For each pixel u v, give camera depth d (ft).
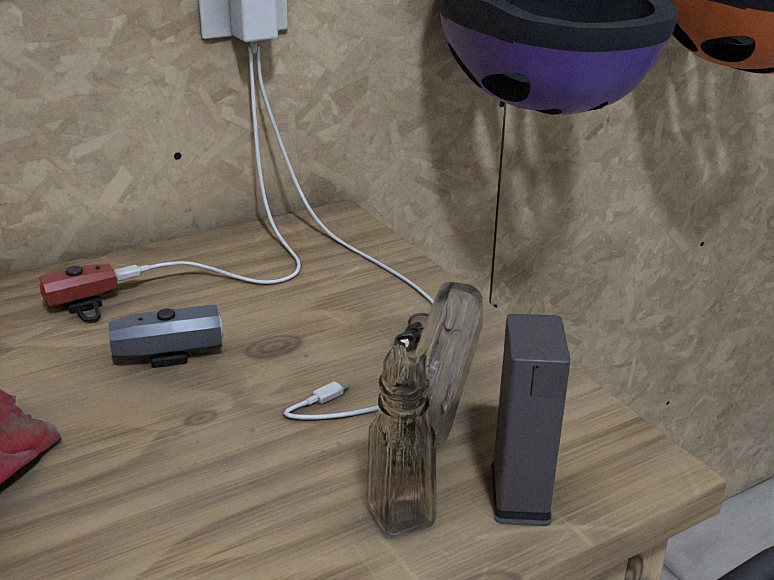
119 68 2.704
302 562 1.756
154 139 2.857
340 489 1.939
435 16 3.187
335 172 3.259
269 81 2.971
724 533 5.732
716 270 4.745
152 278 2.755
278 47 2.935
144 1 2.656
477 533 1.829
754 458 5.896
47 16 2.538
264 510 1.881
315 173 3.218
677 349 4.882
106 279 2.577
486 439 2.093
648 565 2.102
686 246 4.521
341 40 3.040
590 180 3.957
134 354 2.294
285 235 3.028
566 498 1.922
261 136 3.044
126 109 2.769
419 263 2.861
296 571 1.736
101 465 1.999
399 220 3.508
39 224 2.787
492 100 3.483
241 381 2.286
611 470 2.003
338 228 3.081
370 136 3.268
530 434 1.750
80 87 2.670
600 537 1.823
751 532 5.743
